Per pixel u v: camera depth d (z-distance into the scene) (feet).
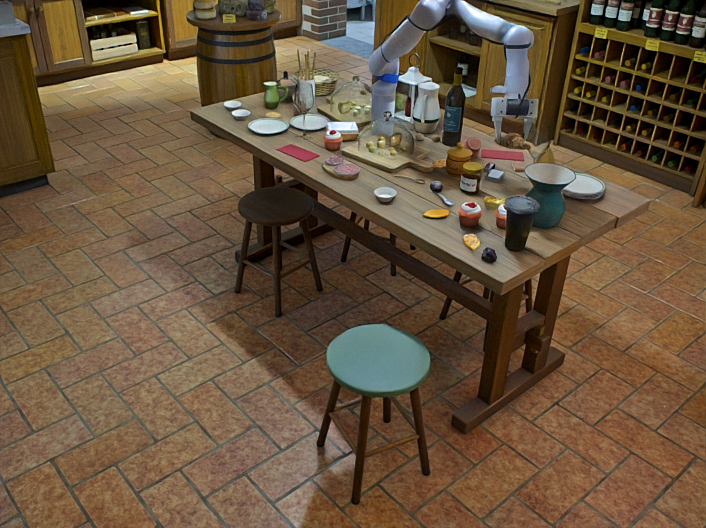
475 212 7.063
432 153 8.748
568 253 6.991
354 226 10.009
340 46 21.713
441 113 16.937
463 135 9.266
